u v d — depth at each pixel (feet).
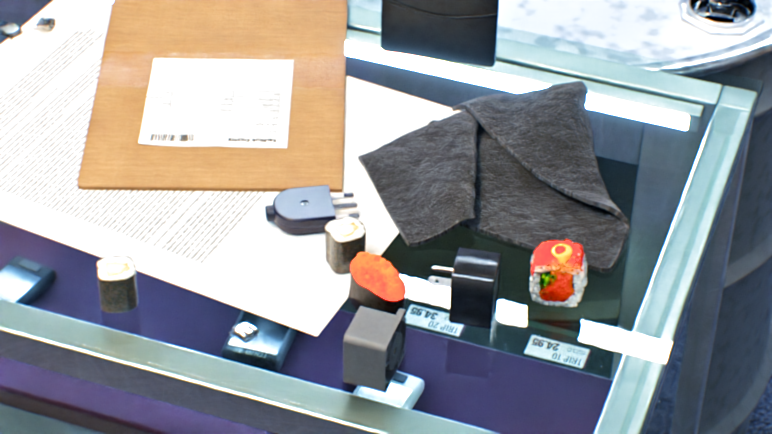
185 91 5.090
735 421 7.335
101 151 4.874
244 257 4.572
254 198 4.753
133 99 5.057
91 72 5.175
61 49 5.261
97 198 4.741
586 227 4.666
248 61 5.203
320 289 4.485
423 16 5.170
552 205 4.733
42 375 5.384
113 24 5.321
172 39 5.274
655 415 6.017
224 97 5.070
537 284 4.415
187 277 4.510
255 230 4.653
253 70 5.174
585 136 4.830
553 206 4.730
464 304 4.336
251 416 4.280
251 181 4.788
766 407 8.726
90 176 4.792
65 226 4.652
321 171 4.826
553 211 4.714
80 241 4.608
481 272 4.296
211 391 4.276
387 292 4.327
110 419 5.258
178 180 4.785
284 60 5.208
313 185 4.780
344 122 5.015
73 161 4.859
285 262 4.560
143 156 4.861
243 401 4.258
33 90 5.103
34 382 5.362
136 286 4.400
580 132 4.830
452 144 4.802
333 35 5.313
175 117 4.994
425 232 4.631
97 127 4.954
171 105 5.038
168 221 4.675
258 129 4.960
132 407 5.290
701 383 5.817
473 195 4.687
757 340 7.284
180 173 4.808
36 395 5.322
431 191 4.707
